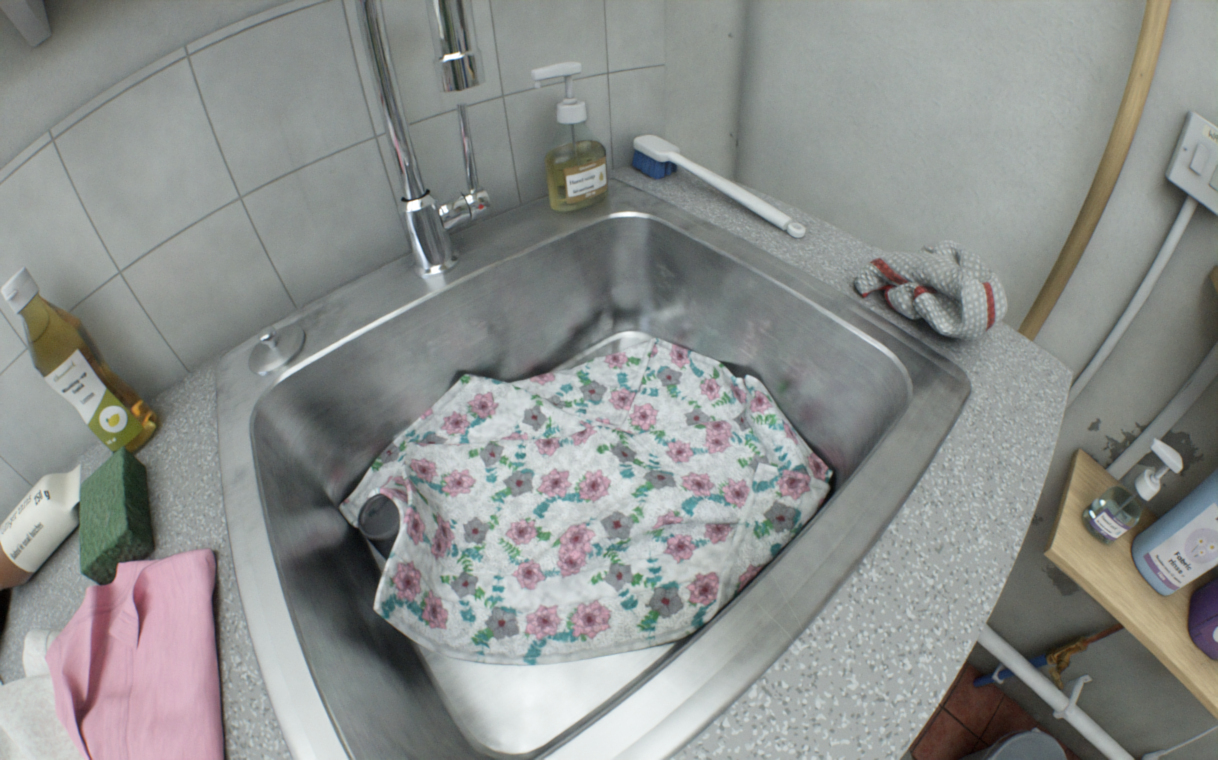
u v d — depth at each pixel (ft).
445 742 0.842
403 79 1.214
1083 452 1.490
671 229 1.615
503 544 1.338
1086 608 1.660
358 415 1.397
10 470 0.663
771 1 1.784
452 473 1.515
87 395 0.756
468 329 1.534
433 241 1.371
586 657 1.118
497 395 1.631
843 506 0.830
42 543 0.582
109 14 0.462
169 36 0.645
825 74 1.826
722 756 0.543
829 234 1.572
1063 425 1.598
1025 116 1.198
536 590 1.220
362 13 0.849
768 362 1.526
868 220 2.088
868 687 0.590
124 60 0.579
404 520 1.136
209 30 0.725
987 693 2.474
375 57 0.948
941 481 0.852
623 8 1.523
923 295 1.100
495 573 1.253
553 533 1.349
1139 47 0.593
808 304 1.287
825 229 1.598
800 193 2.343
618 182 1.879
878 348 1.150
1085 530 1.235
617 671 1.100
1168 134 0.718
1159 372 1.082
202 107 0.829
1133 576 1.030
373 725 0.648
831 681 0.608
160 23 0.601
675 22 1.736
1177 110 0.642
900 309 1.200
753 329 1.516
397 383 1.446
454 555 1.302
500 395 1.635
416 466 1.446
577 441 1.547
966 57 1.262
